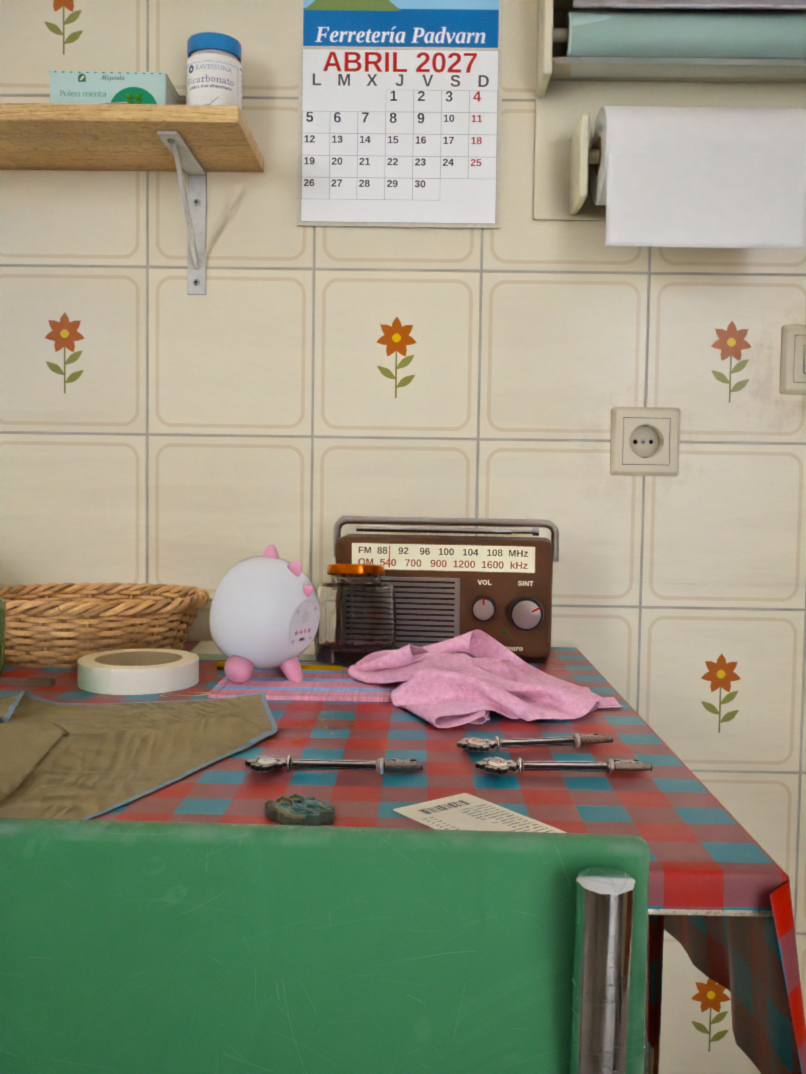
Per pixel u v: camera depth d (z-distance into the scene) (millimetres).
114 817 583
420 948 394
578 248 1201
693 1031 1249
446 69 1187
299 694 907
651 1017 569
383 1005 396
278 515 1223
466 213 1194
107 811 591
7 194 1207
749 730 1229
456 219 1195
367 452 1217
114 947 399
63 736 726
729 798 1233
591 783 663
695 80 1179
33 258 1211
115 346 1215
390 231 1203
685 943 760
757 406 1208
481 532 1155
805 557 1217
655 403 1210
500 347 1209
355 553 1111
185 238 1207
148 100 1127
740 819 1235
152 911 398
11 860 399
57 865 399
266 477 1221
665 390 1209
